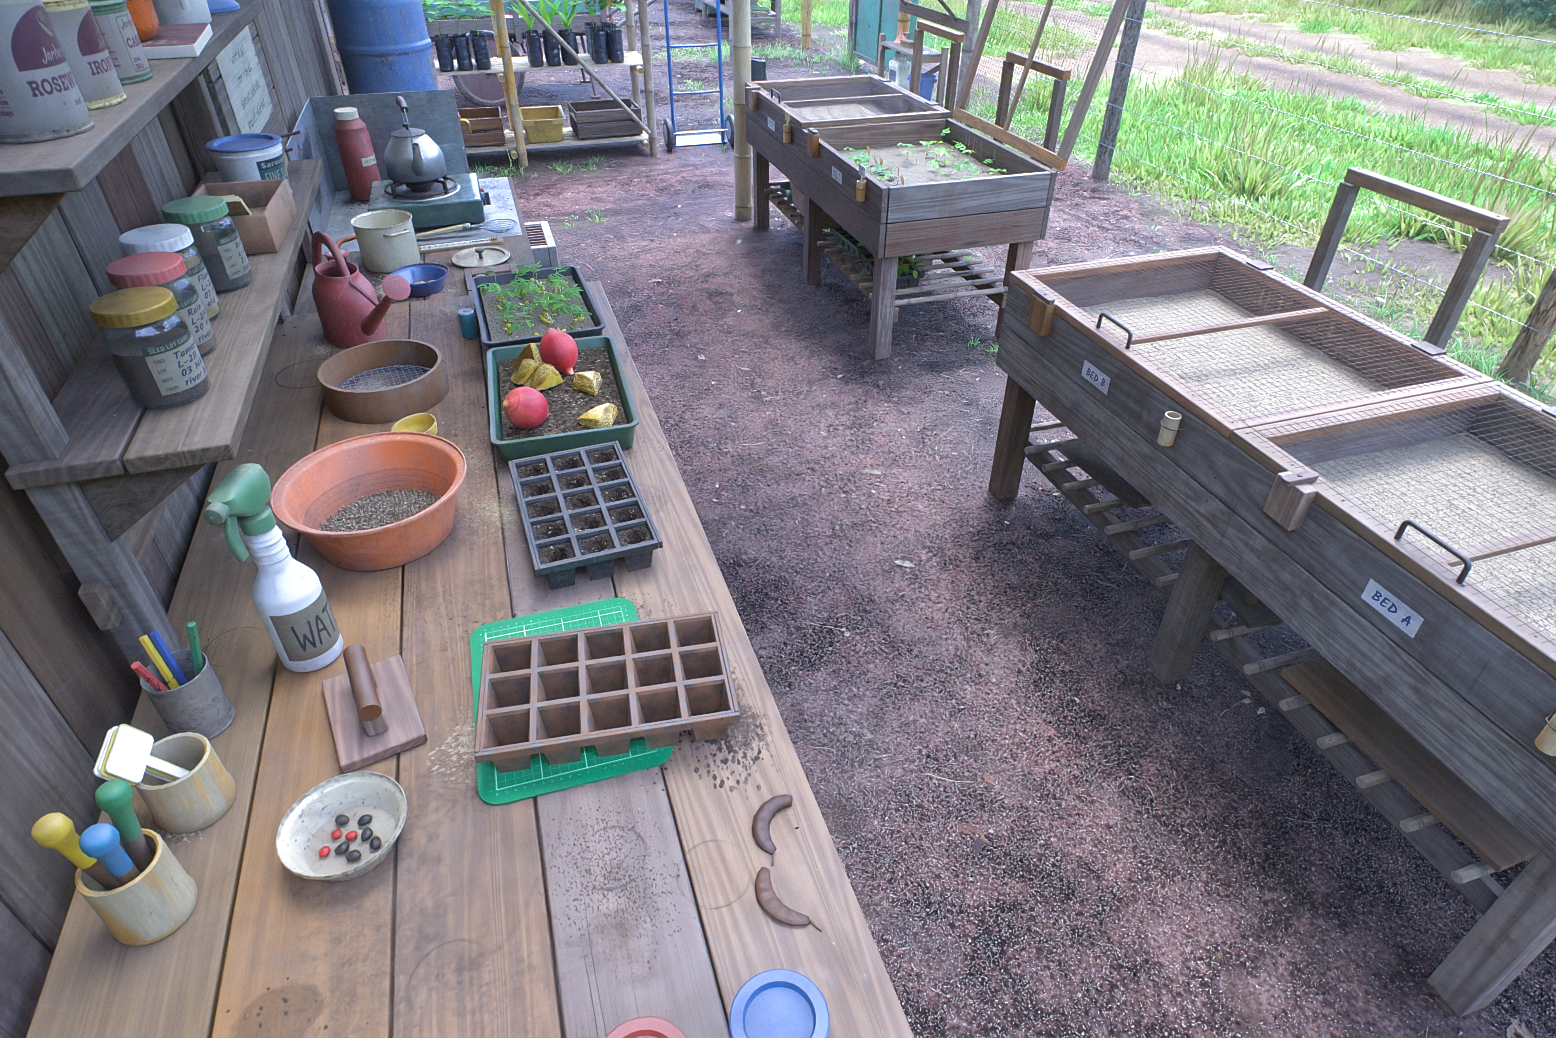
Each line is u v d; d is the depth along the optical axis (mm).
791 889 907
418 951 852
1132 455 2138
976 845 1867
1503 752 1400
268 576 1065
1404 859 1845
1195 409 1909
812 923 876
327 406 1689
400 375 1791
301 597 1083
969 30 6412
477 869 922
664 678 1107
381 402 1617
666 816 975
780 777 1017
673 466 1531
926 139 4089
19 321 1040
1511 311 4048
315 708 1094
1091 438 2283
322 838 946
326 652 1140
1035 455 2742
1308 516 1676
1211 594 2073
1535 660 1328
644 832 958
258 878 913
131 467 947
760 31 10398
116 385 1067
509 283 2082
